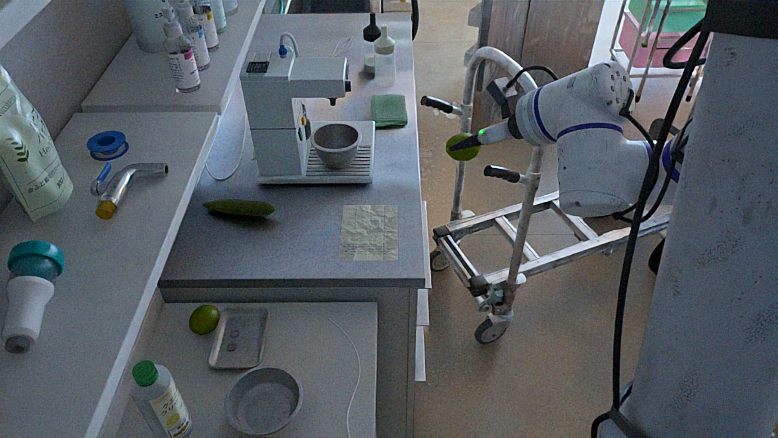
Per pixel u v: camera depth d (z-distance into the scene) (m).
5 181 0.685
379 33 1.743
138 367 0.892
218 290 1.232
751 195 0.419
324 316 1.196
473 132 2.910
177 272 1.222
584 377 2.003
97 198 0.761
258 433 0.965
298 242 1.283
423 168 2.861
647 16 3.092
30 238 0.708
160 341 1.156
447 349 2.091
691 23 3.096
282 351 1.135
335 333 1.165
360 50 1.938
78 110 0.935
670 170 0.809
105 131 0.846
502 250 2.447
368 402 1.054
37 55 0.830
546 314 2.201
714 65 0.427
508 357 2.064
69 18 0.912
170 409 0.934
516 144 2.999
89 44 0.970
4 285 0.654
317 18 2.122
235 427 0.973
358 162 1.444
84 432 0.526
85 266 0.673
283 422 1.026
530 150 2.960
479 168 2.856
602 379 1.997
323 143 1.453
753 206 0.420
